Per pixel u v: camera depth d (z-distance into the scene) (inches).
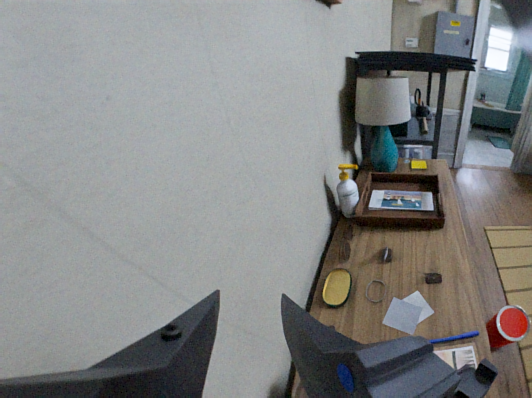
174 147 4.40
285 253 13.89
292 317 2.58
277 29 8.91
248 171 9.53
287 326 2.69
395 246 22.87
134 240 2.87
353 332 14.73
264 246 11.23
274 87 10.64
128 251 2.62
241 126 8.37
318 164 20.07
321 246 21.37
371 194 29.65
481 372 2.64
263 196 11.21
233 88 7.06
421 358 2.04
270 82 10.07
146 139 3.15
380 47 45.00
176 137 4.42
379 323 15.74
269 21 7.88
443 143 92.40
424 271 20.61
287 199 14.36
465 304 17.91
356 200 24.49
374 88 23.23
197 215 5.88
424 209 27.52
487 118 144.61
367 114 25.52
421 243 23.58
